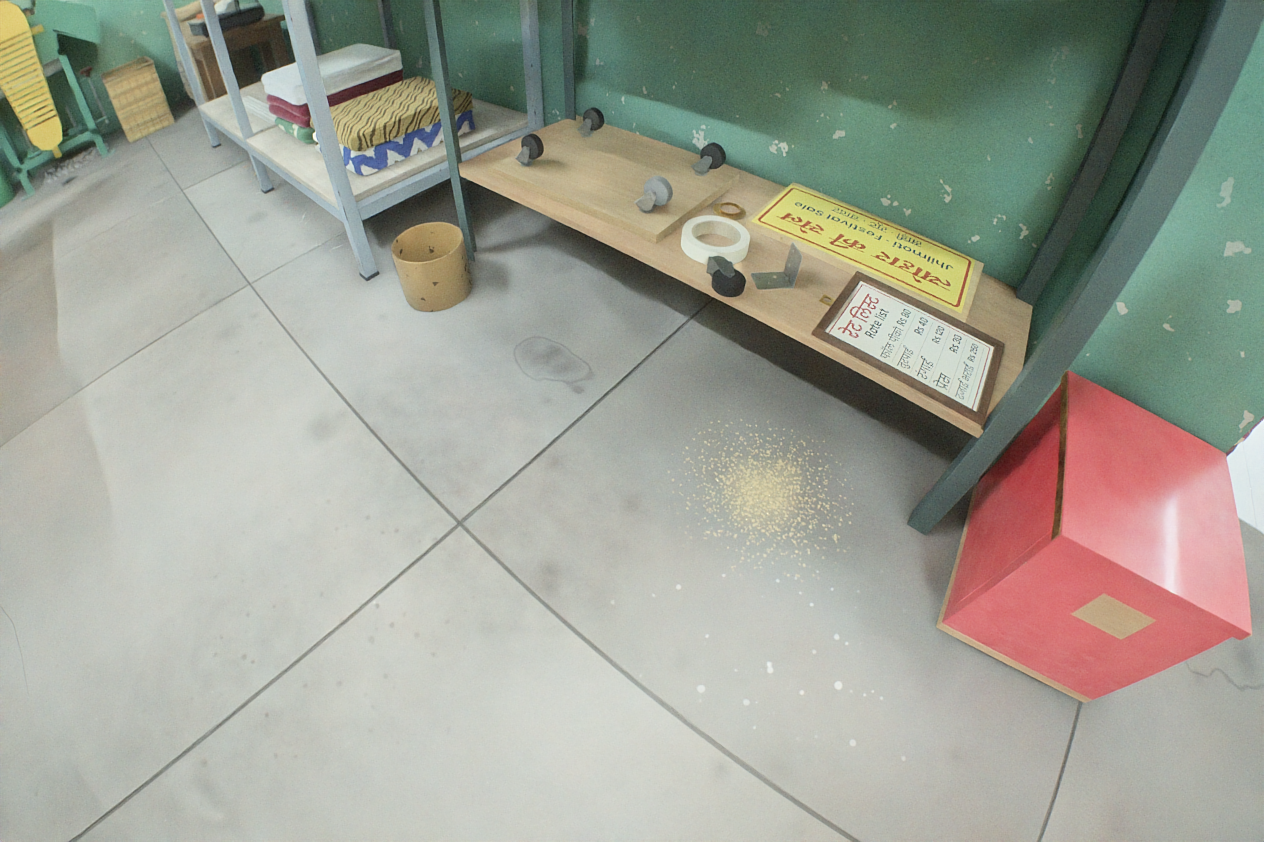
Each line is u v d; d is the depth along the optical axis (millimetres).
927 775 474
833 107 881
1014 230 760
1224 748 379
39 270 1299
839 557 708
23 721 434
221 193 1588
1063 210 652
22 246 1434
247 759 483
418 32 1575
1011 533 530
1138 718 457
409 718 550
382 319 1094
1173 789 369
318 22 2006
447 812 470
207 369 980
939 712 530
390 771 499
